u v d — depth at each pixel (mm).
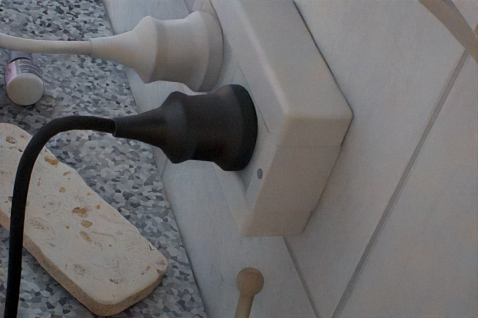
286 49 449
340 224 441
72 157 642
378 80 412
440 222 373
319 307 459
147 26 476
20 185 443
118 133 437
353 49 430
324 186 453
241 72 462
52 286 565
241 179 462
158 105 659
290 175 442
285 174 441
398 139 399
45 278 568
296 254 480
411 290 391
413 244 390
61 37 725
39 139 430
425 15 382
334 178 446
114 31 747
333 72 446
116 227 592
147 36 473
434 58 376
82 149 649
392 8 402
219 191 566
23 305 551
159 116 441
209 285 580
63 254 568
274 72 434
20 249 470
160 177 649
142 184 640
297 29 462
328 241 451
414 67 388
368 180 420
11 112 657
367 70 420
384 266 409
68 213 591
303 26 465
